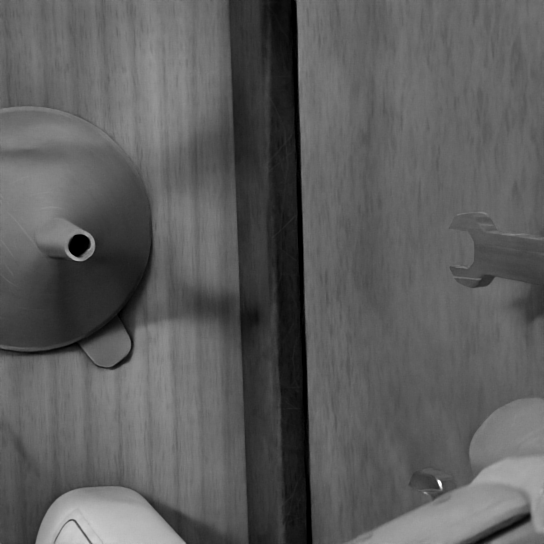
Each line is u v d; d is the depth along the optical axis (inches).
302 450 25.95
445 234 18.87
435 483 16.54
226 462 27.61
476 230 15.33
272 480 26.11
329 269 22.94
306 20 23.00
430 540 5.49
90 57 25.56
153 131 26.17
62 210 23.12
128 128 25.99
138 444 26.89
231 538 27.86
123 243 25.01
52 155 24.28
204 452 27.41
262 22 24.62
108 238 24.33
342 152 22.01
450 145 18.52
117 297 25.73
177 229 26.59
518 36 16.67
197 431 27.30
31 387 25.99
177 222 26.57
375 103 20.67
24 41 25.10
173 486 27.27
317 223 23.27
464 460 18.91
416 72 19.30
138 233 25.65
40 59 25.24
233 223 26.98
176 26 26.06
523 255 14.63
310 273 23.77
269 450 26.13
